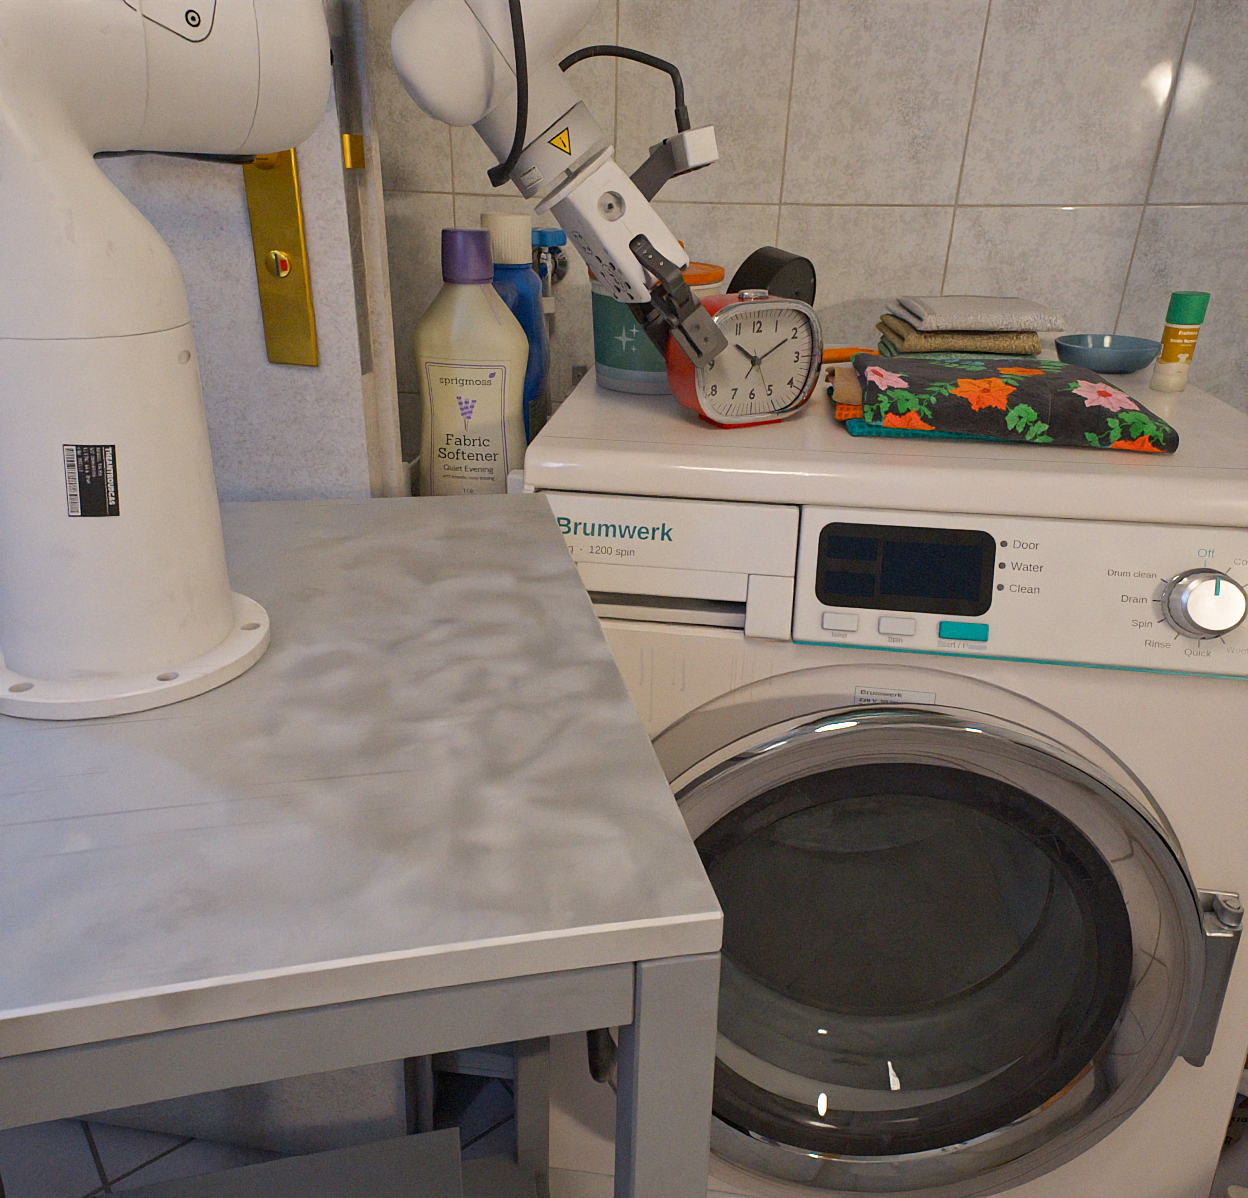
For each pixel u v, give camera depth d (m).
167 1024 0.322
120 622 0.459
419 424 1.441
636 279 0.801
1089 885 0.819
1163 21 1.173
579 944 0.342
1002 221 1.259
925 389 0.856
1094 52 1.189
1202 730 0.796
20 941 0.336
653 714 0.850
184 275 0.856
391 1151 0.862
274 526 0.679
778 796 0.788
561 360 1.383
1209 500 0.769
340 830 0.386
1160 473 0.788
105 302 0.417
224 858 0.371
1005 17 1.186
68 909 0.348
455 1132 0.877
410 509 0.717
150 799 0.403
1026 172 1.238
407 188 1.328
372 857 0.372
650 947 0.348
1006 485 0.783
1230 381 1.296
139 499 0.447
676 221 1.301
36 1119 0.327
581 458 0.817
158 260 0.435
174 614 0.472
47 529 0.438
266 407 0.885
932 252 1.279
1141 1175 0.957
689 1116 0.380
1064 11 1.179
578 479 0.818
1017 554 0.781
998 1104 0.899
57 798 0.404
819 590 0.796
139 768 0.422
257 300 0.851
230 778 0.416
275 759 0.428
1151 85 1.194
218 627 0.498
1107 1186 0.967
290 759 0.429
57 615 0.452
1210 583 0.748
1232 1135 1.137
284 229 0.819
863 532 0.792
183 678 0.469
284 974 0.324
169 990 0.318
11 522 0.438
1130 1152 0.949
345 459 0.888
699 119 1.257
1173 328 1.024
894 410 0.843
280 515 0.699
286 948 0.332
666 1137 0.381
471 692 0.482
